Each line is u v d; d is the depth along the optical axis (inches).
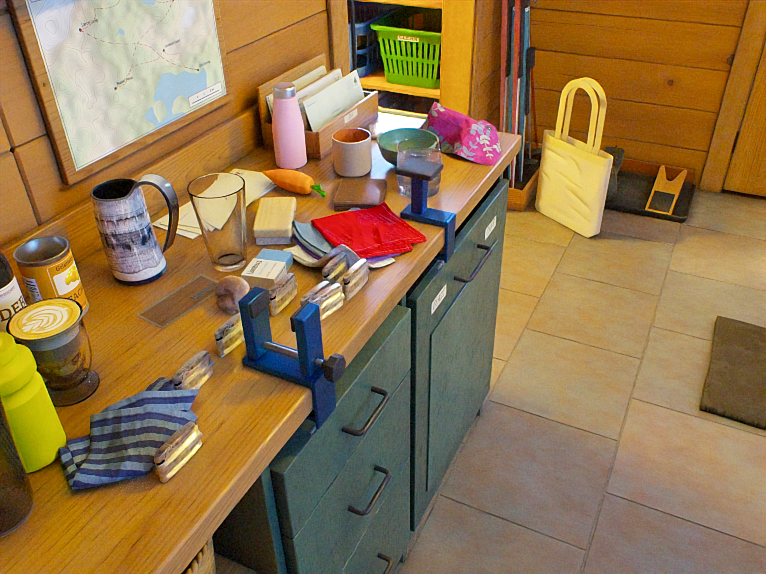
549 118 136.22
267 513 37.90
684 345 92.73
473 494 73.33
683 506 71.59
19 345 30.42
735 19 113.37
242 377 36.60
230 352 38.31
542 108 135.79
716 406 82.14
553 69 130.89
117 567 27.53
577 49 127.01
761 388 85.02
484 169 56.91
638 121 128.87
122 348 38.76
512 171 123.40
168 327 40.26
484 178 55.61
